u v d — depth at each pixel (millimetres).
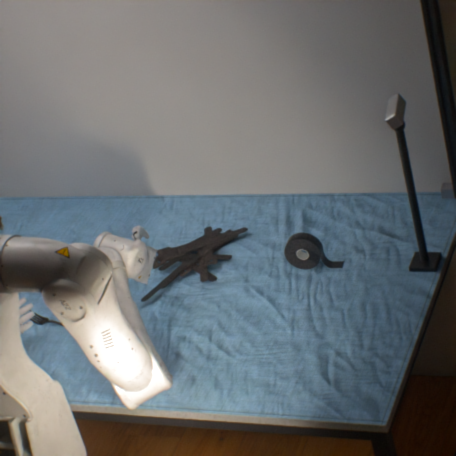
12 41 3160
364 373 2503
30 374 2338
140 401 2321
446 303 3399
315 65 2897
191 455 3531
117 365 2218
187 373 2639
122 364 2221
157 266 2991
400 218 2928
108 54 3081
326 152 3027
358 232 2922
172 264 2975
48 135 3300
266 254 2938
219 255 2969
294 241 2812
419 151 2935
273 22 2869
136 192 3309
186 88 3060
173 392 2598
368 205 3007
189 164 3194
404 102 2582
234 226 3073
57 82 3187
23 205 3420
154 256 2768
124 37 3035
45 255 2134
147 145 3205
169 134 3160
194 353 2690
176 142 3167
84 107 3203
